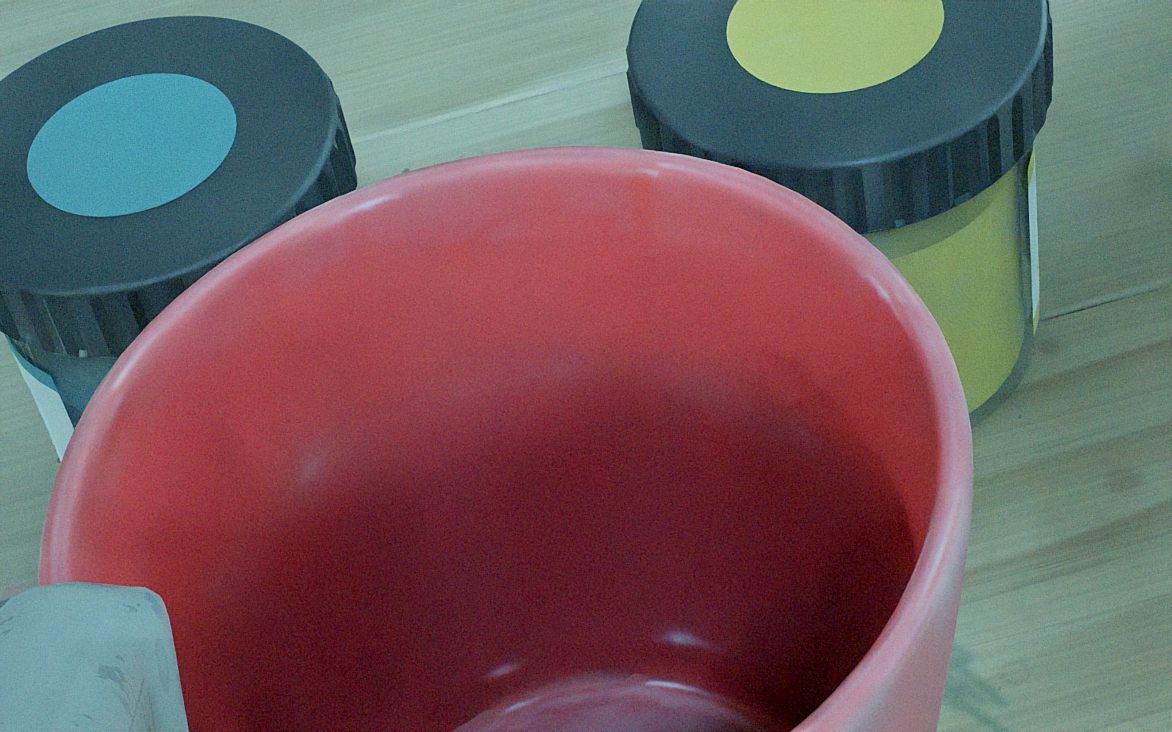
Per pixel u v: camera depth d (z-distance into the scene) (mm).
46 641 166
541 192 328
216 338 320
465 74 494
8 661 163
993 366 409
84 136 389
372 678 361
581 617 372
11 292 370
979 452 409
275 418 331
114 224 374
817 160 361
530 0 507
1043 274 434
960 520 276
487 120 483
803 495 337
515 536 362
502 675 375
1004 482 404
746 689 370
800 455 333
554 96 485
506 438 351
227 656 329
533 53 495
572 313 338
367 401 339
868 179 361
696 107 373
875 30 378
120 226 374
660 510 357
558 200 328
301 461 337
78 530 294
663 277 331
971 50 372
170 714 174
